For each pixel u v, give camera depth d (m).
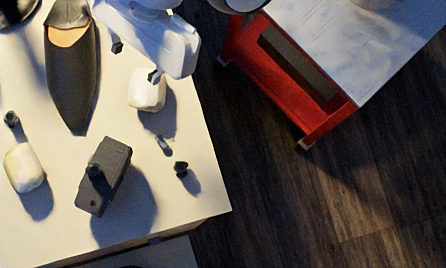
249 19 2.550
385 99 2.540
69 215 1.515
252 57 2.306
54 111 1.543
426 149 2.524
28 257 1.498
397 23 1.784
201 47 2.526
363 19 1.780
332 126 2.032
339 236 2.464
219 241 2.438
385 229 2.477
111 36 1.299
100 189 1.420
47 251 1.502
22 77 1.549
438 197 2.503
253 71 2.301
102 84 1.557
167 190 1.534
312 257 2.449
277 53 2.228
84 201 1.418
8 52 1.554
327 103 2.300
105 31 1.573
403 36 1.781
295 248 2.450
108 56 1.566
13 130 1.532
